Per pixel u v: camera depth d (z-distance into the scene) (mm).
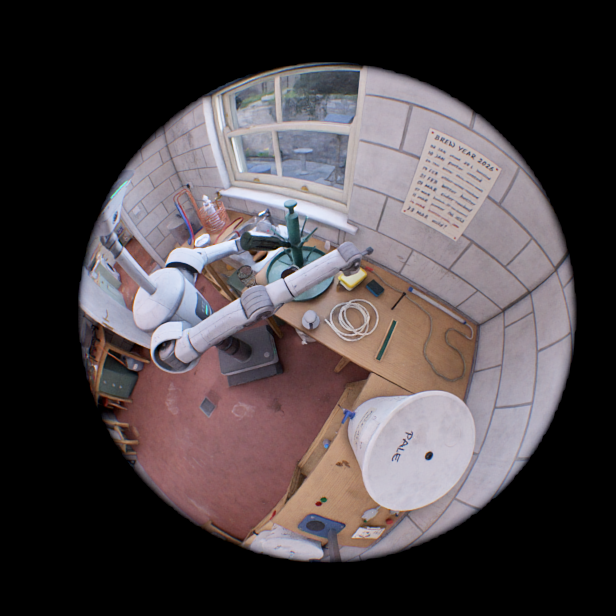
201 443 1187
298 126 581
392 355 806
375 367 780
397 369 776
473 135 223
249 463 1172
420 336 852
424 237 724
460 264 704
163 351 425
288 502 477
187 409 1326
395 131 390
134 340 1042
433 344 834
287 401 1478
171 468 928
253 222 1211
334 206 954
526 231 340
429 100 196
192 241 1132
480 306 795
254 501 965
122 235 2288
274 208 1097
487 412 497
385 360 795
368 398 717
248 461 1181
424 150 398
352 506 475
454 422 324
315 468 570
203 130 586
